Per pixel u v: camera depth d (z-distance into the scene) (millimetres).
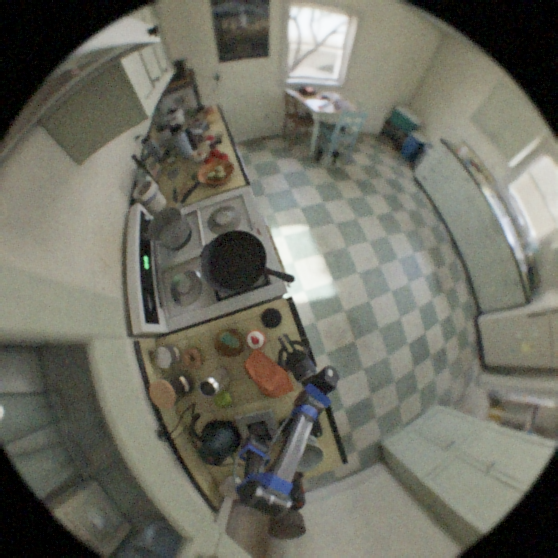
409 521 399
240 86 1231
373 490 916
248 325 673
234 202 801
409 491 697
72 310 105
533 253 684
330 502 958
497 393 1176
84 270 348
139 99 226
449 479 453
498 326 1175
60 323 86
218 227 769
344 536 510
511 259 941
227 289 664
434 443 882
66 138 160
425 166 1712
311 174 1955
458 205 1493
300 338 669
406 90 1268
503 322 1094
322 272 1682
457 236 1704
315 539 552
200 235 747
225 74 1011
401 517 477
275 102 1583
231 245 702
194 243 751
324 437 582
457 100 748
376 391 1453
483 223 1213
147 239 644
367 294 1651
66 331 92
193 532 79
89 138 227
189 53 599
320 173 1966
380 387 1462
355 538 456
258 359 645
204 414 591
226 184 814
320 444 574
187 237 755
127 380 156
